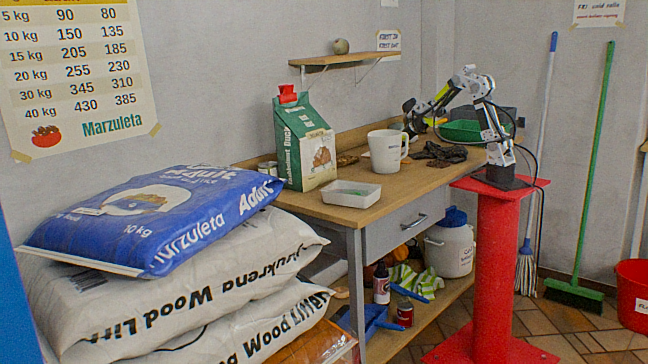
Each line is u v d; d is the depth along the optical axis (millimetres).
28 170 1288
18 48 1224
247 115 1814
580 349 2111
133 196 1127
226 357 1119
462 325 2327
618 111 2250
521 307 2444
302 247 1233
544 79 2432
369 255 1511
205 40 1627
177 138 1607
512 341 2170
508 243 1829
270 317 1217
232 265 1089
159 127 1550
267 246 1144
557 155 2485
